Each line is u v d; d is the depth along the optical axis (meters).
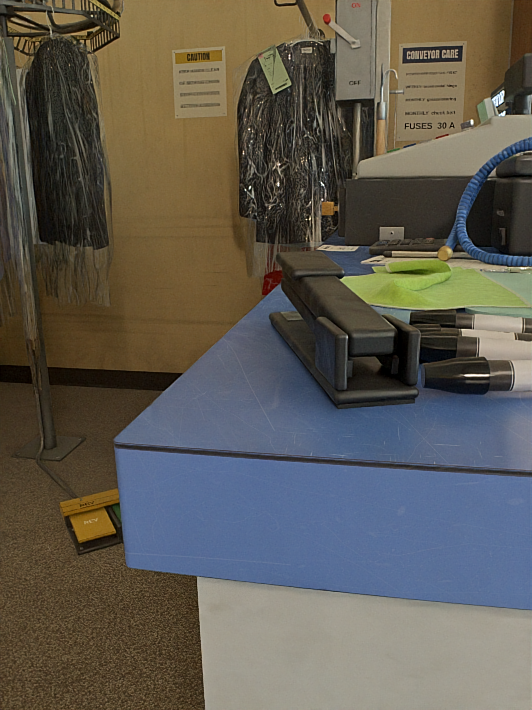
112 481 2.124
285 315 0.408
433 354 0.313
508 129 0.915
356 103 1.759
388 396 0.258
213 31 2.573
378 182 0.956
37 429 2.603
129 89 2.712
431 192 0.944
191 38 2.599
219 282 2.878
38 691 1.209
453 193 0.938
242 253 2.817
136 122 2.747
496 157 0.768
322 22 2.478
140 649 1.328
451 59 2.418
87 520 1.768
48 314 3.108
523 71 0.886
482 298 0.482
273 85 2.216
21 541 1.755
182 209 2.817
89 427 2.619
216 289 2.891
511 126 0.913
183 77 2.648
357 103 1.757
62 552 1.700
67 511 1.761
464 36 2.387
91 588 1.541
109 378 3.134
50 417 2.355
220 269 2.860
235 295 2.880
